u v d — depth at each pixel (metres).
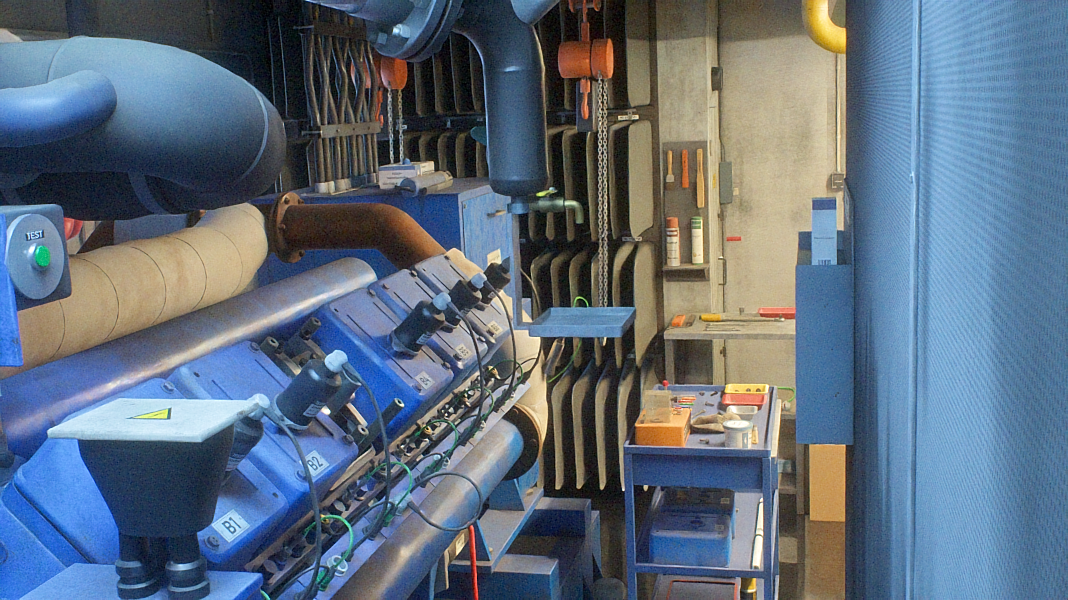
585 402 5.626
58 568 1.279
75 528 1.272
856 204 1.870
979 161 0.515
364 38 3.925
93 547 1.271
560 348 2.728
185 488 1.096
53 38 4.251
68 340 2.037
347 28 3.780
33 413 1.452
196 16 5.380
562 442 5.596
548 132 5.310
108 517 1.261
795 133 6.312
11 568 1.293
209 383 1.498
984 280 0.502
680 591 4.155
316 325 1.858
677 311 5.829
